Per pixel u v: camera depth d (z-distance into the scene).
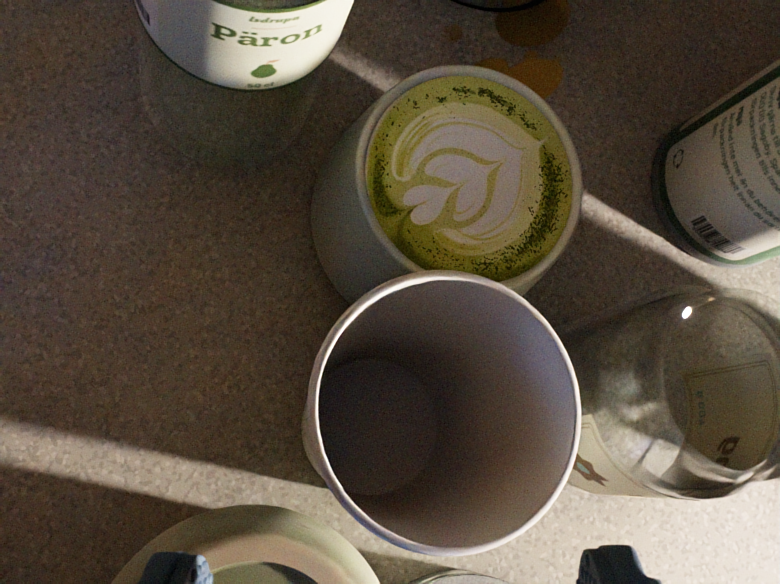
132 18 0.370
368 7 0.397
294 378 0.359
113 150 0.359
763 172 0.343
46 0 0.363
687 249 0.409
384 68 0.393
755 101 0.345
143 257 0.353
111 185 0.356
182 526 0.282
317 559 0.282
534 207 0.321
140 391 0.344
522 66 0.408
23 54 0.357
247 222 0.366
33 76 0.357
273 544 0.279
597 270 0.399
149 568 0.200
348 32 0.392
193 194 0.363
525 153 0.324
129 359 0.345
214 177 0.366
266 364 0.357
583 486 0.354
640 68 0.424
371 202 0.307
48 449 0.333
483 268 0.312
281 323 0.361
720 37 0.438
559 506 0.375
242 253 0.363
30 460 0.331
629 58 0.424
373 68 0.392
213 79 0.284
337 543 0.288
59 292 0.344
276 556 0.279
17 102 0.353
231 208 0.365
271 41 0.258
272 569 0.279
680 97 0.426
